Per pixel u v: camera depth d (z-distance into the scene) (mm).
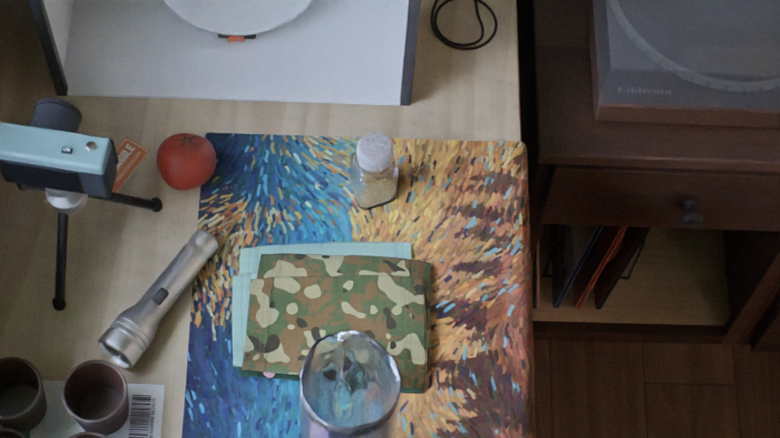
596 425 2400
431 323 1518
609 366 2446
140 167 1589
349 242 1553
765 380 2442
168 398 1474
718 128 1726
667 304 2297
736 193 1798
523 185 1592
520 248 1556
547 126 1719
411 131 1618
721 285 2314
